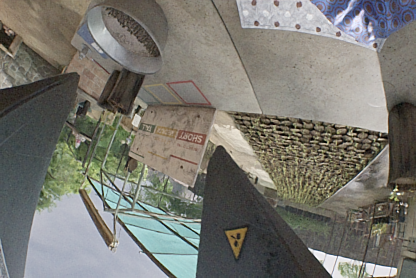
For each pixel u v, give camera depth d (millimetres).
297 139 1873
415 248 928
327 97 421
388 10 116
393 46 164
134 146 1130
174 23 437
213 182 78
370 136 1142
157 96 997
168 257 2701
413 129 189
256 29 354
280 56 392
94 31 420
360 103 352
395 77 205
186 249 3637
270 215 50
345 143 1488
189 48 516
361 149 1379
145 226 3804
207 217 73
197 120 875
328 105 446
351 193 3507
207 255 65
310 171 2821
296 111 565
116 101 677
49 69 3824
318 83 398
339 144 1590
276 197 7809
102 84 1931
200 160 779
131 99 739
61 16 1653
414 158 176
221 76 588
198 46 493
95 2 420
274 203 8429
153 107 1163
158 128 1040
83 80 1719
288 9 266
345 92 361
